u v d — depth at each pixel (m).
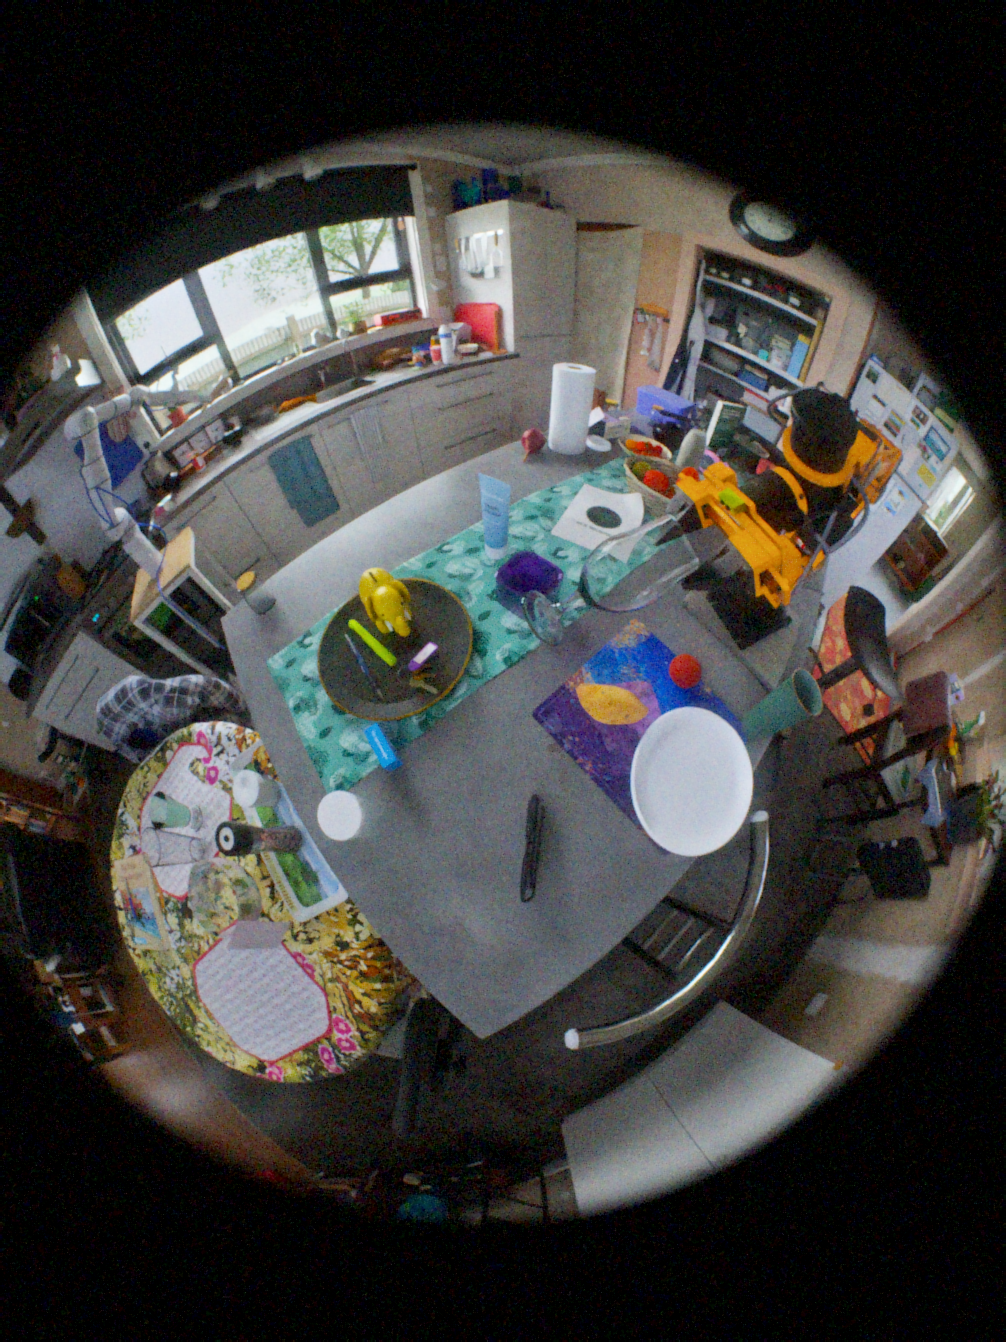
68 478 0.563
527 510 0.665
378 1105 0.576
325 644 0.537
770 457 0.781
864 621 0.648
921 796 0.389
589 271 0.923
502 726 0.471
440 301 1.236
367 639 0.525
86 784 1.318
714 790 0.388
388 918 0.362
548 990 0.303
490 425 1.766
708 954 0.862
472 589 0.577
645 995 0.828
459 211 0.562
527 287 1.010
